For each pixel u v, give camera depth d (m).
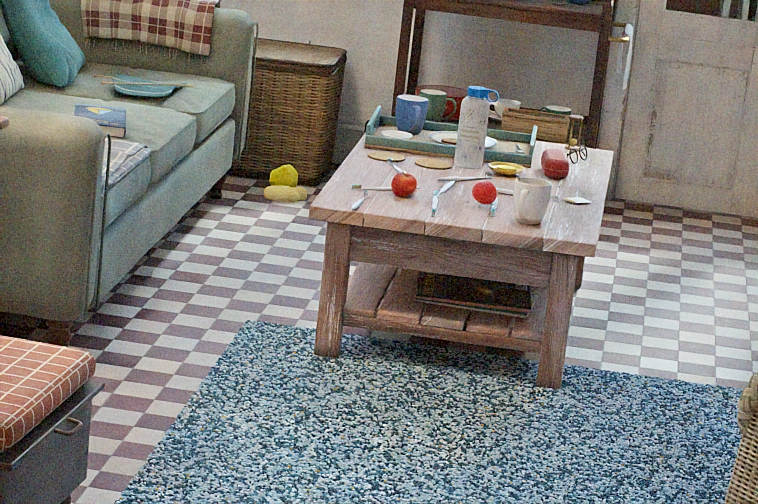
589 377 5.664
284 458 4.861
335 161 7.753
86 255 5.211
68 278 5.200
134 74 6.819
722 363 5.926
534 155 6.311
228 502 4.576
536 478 4.908
